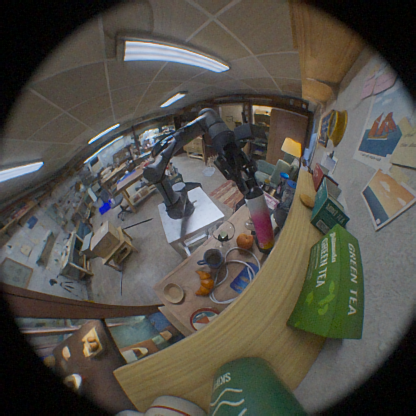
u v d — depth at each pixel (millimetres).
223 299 367
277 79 389
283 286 90
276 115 1454
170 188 456
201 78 666
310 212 165
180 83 727
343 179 148
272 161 2428
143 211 2035
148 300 875
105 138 1477
